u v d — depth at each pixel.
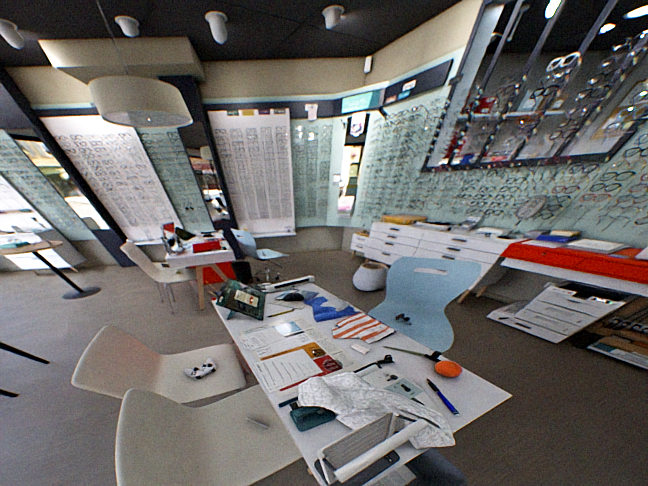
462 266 1.026
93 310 2.413
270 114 2.443
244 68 2.209
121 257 3.572
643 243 1.356
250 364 0.664
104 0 1.405
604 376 1.358
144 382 0.872
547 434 1.077
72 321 2.227
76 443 1.142
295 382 0.595
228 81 2.270
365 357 0.668
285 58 2.170
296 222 3.520
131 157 2.641
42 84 2.179
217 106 2.369
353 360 0.659
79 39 1.747
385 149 2.457
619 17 1.819
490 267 1.799
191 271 2.199
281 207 3.269
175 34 1.751
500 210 1.774
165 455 0.527
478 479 0.932
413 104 2.042
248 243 2.114
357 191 2.988
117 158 2.637
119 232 3.326
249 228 3.488
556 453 1.003
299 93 2.384
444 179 2.087
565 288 1.500
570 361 1.475
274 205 3.237
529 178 1.635
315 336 0.768
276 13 1.587
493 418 1.159
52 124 2.357
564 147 1.429
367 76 2.308
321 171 2.971
